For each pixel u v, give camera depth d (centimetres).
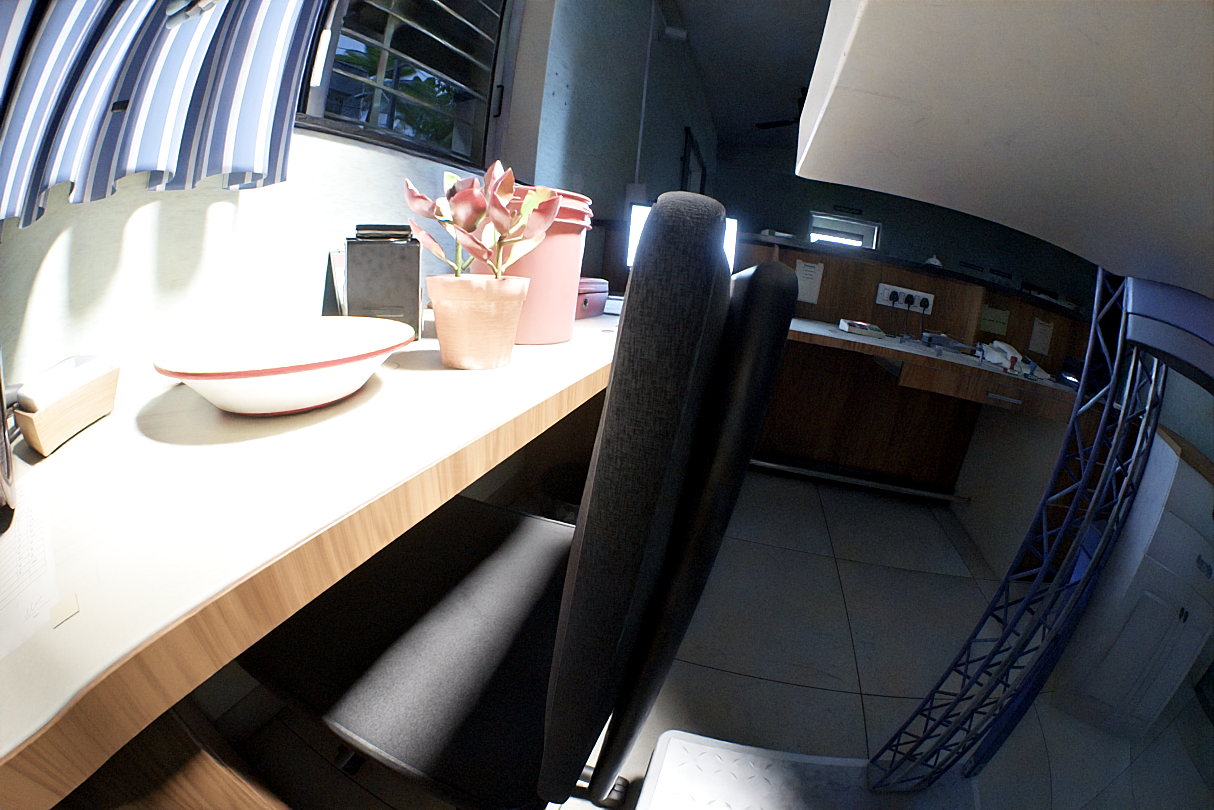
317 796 44.1
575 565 17.9
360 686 33.1
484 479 128.6
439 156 82.7
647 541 15.5
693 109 352.9
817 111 16.9
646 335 12.9
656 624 18.2
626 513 14.8
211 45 27.5
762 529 150.4
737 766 50.9
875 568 127.5
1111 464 23.1
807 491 181.7
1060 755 36.0
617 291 198.2
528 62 116.2
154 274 35.3
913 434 170.3
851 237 919.2
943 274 134.9
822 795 43.8
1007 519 119.6
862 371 171.8
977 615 99.3
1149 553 38.9
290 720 57.6
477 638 42.4
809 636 99.3
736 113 445.6
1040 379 105.3
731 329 17.9
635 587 16.5
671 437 13.9
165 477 14.9
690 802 45.2
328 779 48.7
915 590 114.9
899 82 11.0
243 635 10.9
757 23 244.8
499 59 112.5
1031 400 95.5
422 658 38.0
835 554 135.9
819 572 126.2
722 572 125.7
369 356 25.0
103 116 14.3
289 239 56.6
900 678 81.9
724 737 71.3
